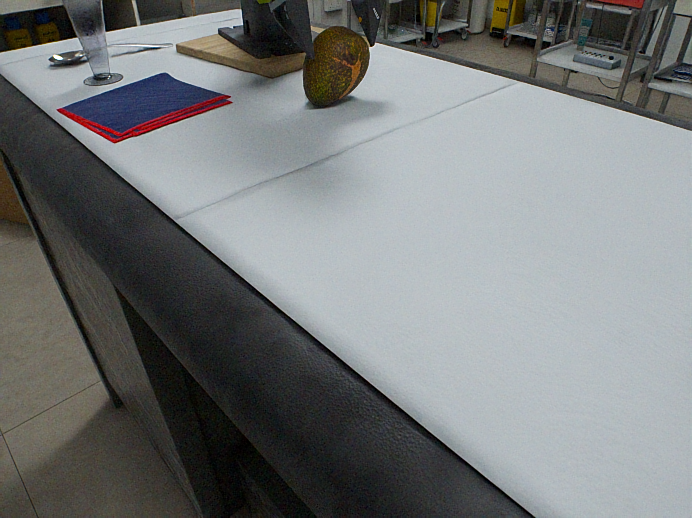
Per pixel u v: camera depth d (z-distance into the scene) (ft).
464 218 1.289
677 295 1.051
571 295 1.050
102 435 3.972
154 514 3.471
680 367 0.891
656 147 1.656
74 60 2.376
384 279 1.090
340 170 1.498
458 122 1.805
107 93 1.997
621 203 1.356
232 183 1.432
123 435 3.976
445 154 1.590
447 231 1.240
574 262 1.142
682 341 0.943
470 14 13.778
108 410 4.165
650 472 0.730
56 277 3.302
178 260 1.190
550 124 1.801
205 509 2.810
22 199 2.936
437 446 0.786
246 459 2.715
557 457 0.754
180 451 2.432
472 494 0.728
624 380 0.868
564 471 0.736
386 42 2.765
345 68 1.817
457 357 0.914
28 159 1.772
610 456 0.752
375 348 0.935
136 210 1.361
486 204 1.345
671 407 0.821
